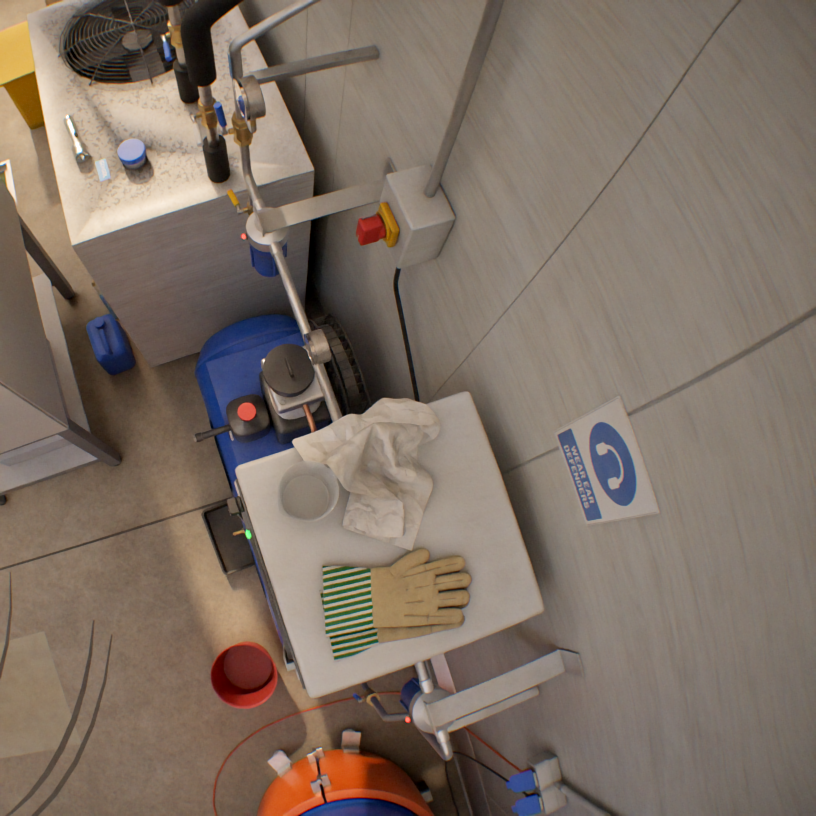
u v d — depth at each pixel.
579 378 0.893
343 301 2.332
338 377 1.816
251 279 2.280
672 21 0.418
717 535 0.633
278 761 2.443
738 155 0.423
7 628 2.681
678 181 0.532
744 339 0.511
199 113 1.450
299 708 2.579
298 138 1.741
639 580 0.852
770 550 0.526
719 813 0.645
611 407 0.820
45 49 1.859
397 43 1.071
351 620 1.091
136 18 1.820
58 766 2.550
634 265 0.671
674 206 0.556
